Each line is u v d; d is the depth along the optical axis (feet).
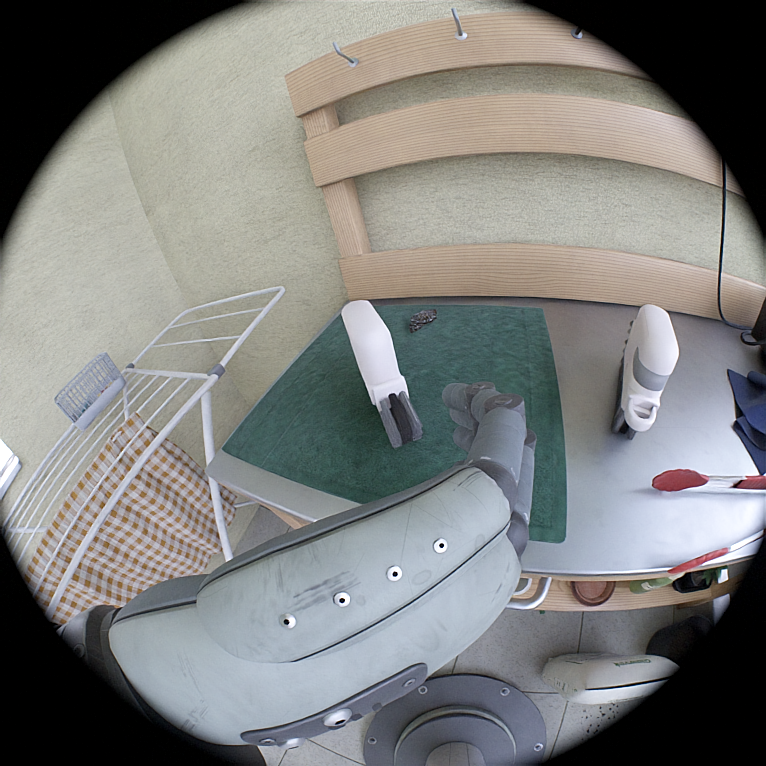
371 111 0.972
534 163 0.928
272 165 1.311
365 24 0.576
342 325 1.373
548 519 0.475
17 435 0.876
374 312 0.700
